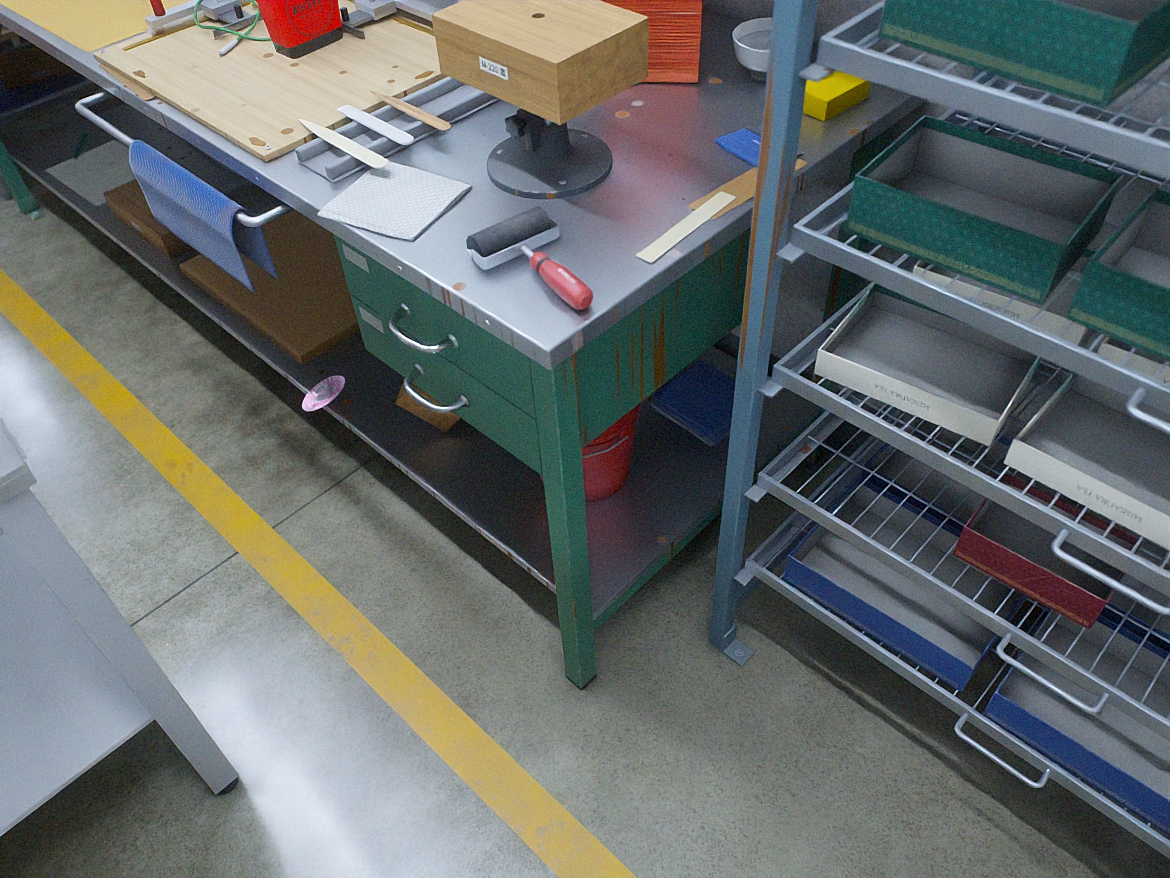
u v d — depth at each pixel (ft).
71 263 8.474
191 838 4.820
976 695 5.175
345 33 5.094
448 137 4.329
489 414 4.149
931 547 4.913
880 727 5.071
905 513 4.917
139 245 7.573
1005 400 3.712
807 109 4.306
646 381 4.384
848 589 4.755
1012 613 4.459
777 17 2.844
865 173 3.271
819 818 4.749
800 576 4.698
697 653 5.433
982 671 5.274
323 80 4.708
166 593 5.896
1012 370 3.829
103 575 6.016
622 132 4.290
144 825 4.878
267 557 6.056
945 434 5.441
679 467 5.652
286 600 5.816
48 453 6.805
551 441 3.838
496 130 4.355
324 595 5.830
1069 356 2.907
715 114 4.368
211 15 5.223
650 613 5.636
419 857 4.703
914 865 4.572
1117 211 4.240
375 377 6.338
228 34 5.153
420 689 5.350
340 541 6.122
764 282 3.511
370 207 3.912
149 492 6.496
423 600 5.773
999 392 3.744
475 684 5.358
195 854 4.763
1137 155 2.443
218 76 4.793
